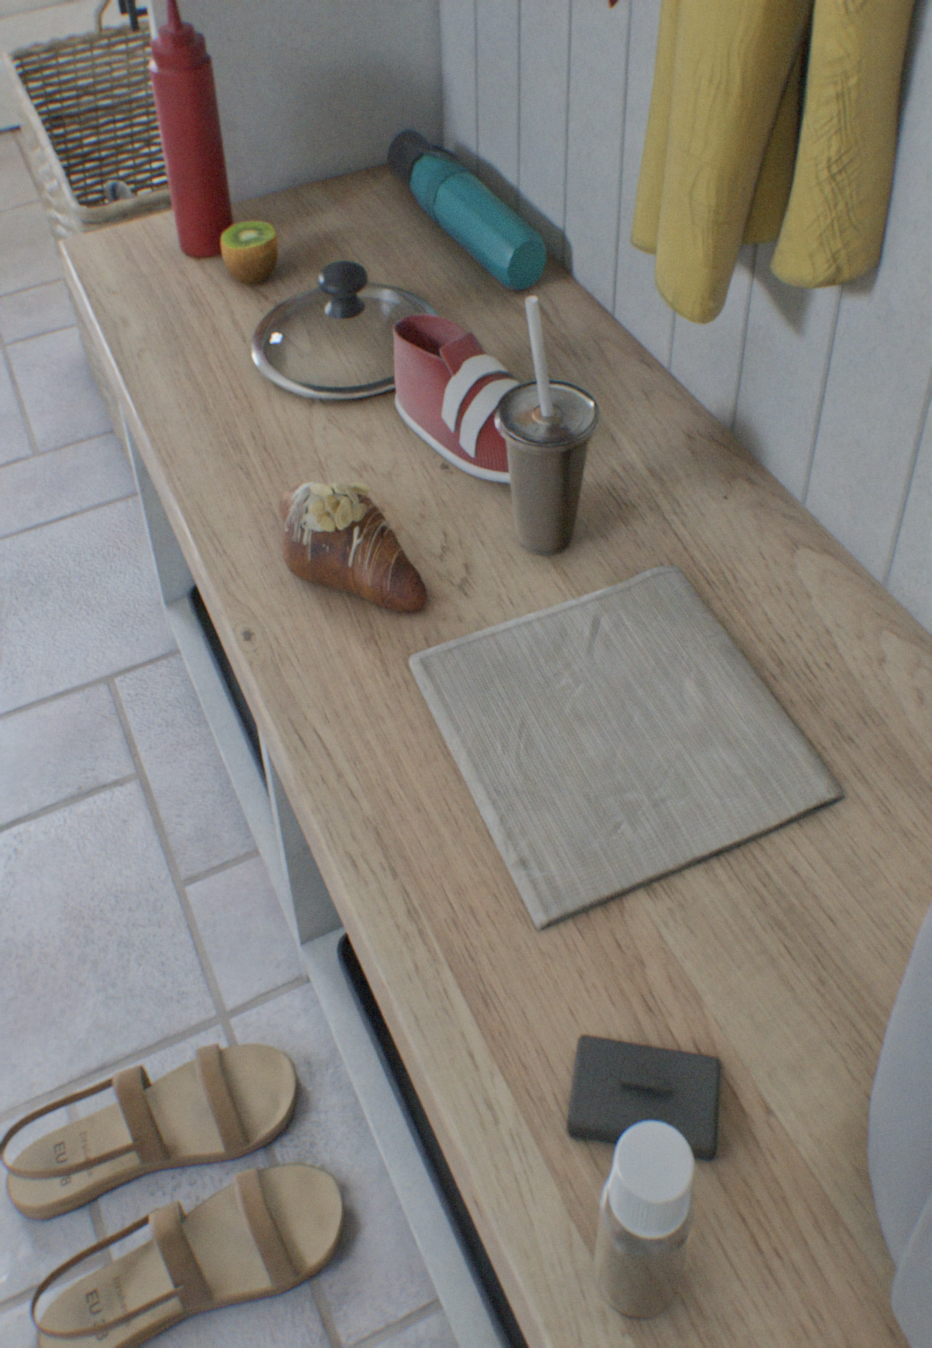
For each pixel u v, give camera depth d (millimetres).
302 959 1151
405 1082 1040
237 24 1126
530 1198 553
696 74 678
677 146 713
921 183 686
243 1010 1157
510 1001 620
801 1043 600
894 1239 513
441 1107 584
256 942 1205
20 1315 973
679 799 698
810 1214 544
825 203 696
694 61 676
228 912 1229
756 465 911
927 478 750
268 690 769
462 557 849
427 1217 967
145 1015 1153
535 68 1060
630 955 636
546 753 723
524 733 734
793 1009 612
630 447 929
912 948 634
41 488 1703
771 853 676
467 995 623
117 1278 973
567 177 1063
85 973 1185
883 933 640
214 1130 1062
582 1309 520
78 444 1771
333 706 758
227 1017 1153
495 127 1165
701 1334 512
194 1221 1007
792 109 740
